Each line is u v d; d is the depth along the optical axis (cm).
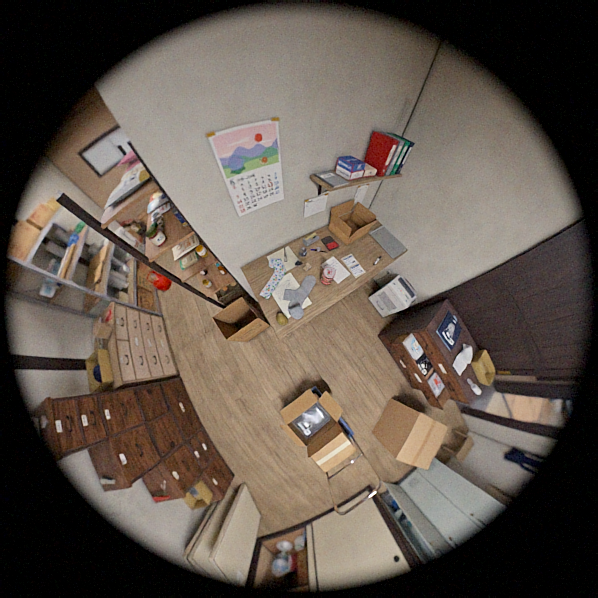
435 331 90.7
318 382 150.6
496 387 125.3
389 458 111.7
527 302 42.0
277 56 17.2
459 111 29.1
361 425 130.9
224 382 146.9
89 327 79.7
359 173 67.7
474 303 81.2
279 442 123.9
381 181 106.6
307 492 98.1
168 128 23.0
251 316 177.0
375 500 76.0
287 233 107.7
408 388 144.6
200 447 99.6
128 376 80.1
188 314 175.2
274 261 107.8
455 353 83.6
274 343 165.9
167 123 21.7
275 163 55.3
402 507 56.9
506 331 59.6
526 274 39.4
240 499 77.7
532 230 29.8
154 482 48.2
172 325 168.4
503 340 62.8
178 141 28.1
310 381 151.0
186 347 159.0
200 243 105.7
